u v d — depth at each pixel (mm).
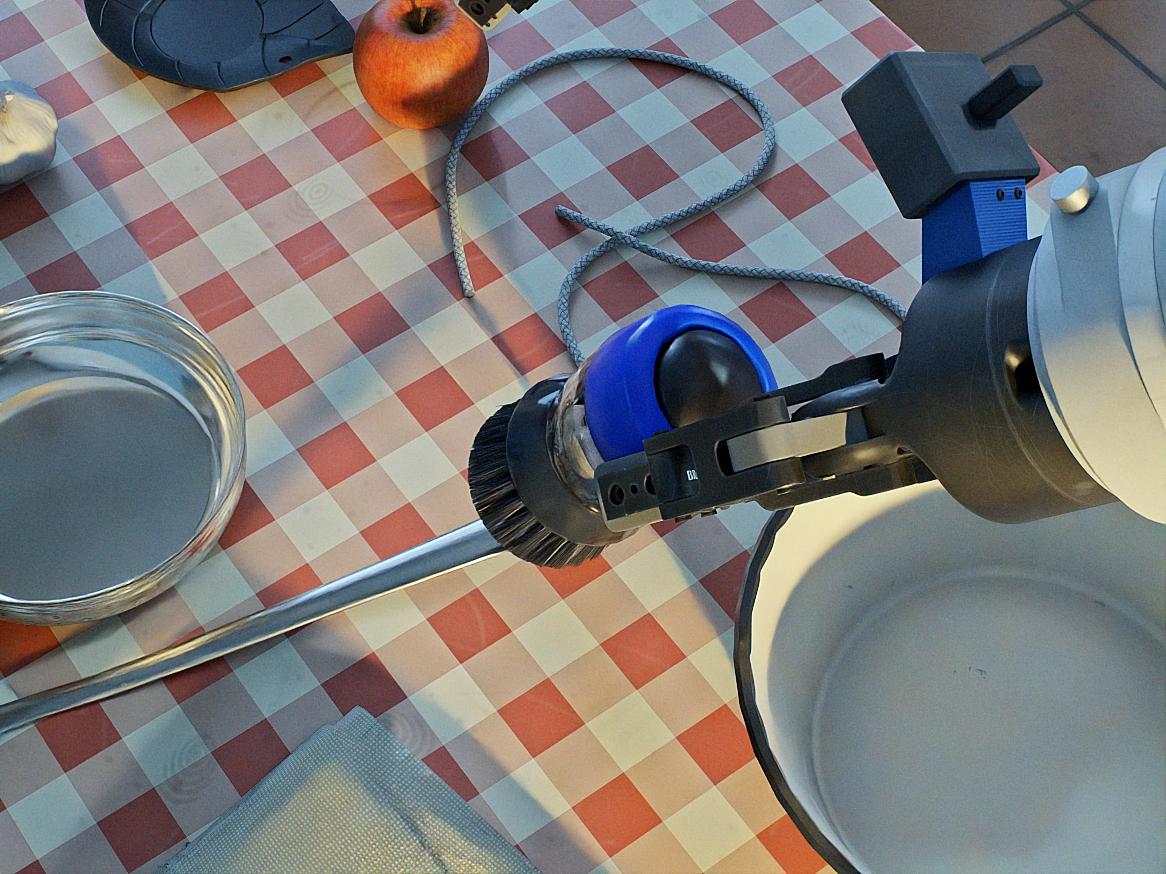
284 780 755
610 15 999
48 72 975
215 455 850
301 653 805
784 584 746
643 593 821
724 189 933
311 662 803
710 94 971
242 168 943
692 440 565
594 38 990
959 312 536
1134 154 1983
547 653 806
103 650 804
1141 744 781
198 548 799
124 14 984
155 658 795
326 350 886
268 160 945
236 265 911
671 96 970
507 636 810
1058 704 790
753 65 982
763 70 980
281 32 980
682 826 766
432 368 881
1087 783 772
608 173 943
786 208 933
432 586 822
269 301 900
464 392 874
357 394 873
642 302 902
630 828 766
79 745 782
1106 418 494
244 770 777
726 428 552
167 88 970
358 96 968
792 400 584
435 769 778
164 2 992
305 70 977
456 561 805
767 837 764
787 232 925
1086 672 798
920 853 756
